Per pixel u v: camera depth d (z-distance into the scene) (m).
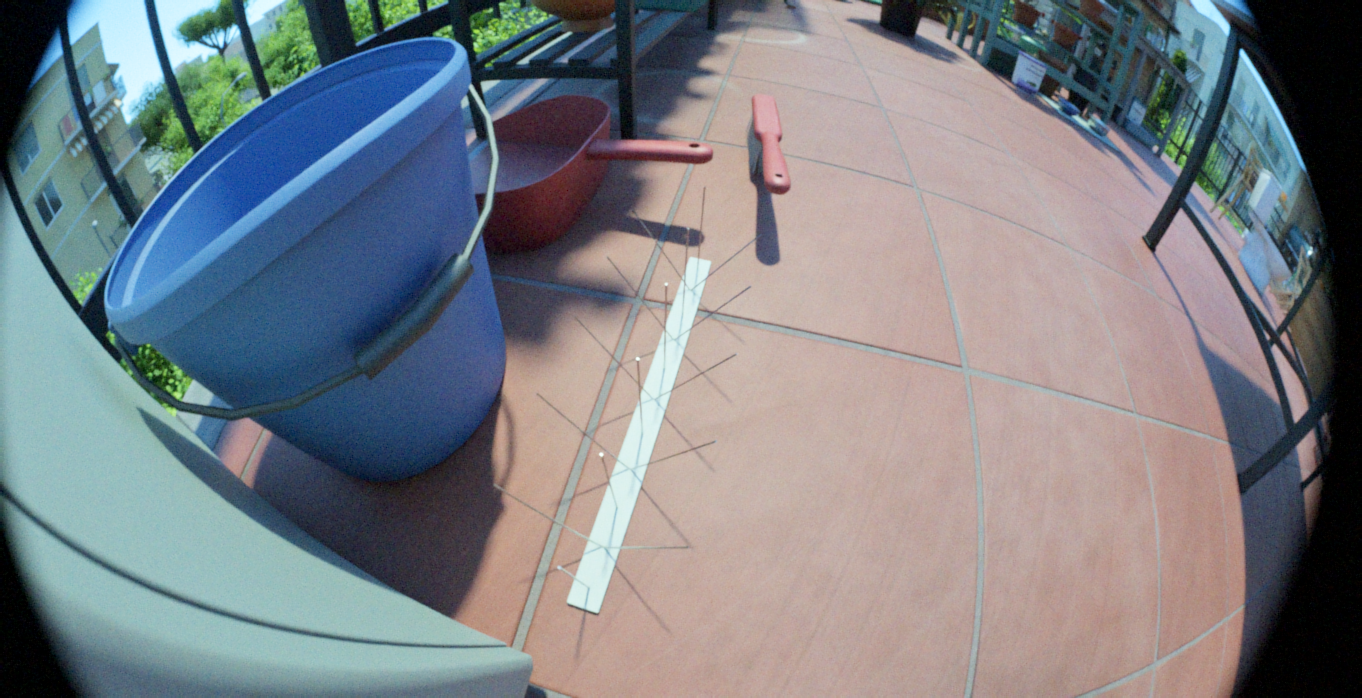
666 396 0.345
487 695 0.127
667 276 0.428
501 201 0.388
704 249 0.452
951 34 1.601
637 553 0.277
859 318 0.400
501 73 0.527
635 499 0.296
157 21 0.102
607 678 0.225
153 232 0.149
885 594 0.251
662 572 0.269
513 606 0.251
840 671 0.221
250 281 0.117
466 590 0.255
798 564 0.270
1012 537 0.262
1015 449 0.310
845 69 0.891
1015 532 0.264
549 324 0.393
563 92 0.729
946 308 0.410
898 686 0.207
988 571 0.249
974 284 0.435
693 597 0.259
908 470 0.307
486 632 0.238
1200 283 0.526
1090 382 0.349
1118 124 1.636
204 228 0.202
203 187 0.192
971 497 0.288
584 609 0.253
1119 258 0.513
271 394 0.162
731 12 1.265
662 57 0.860
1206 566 0.159
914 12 1.301
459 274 0.208
